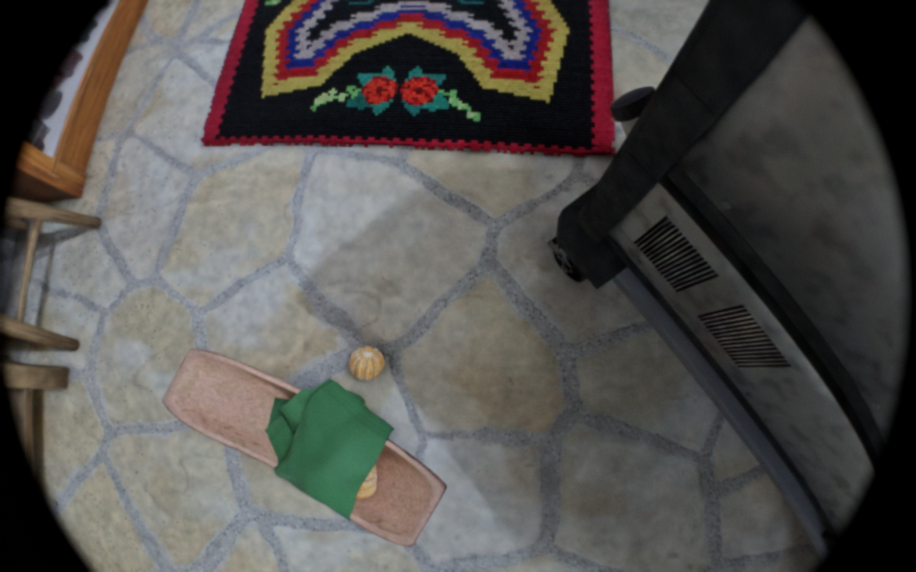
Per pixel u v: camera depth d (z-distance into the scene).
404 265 0.712
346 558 0.632
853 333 0.261
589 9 0.774
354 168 0.752
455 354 0.679
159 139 0.801
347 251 0.724
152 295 0.738
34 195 0.760
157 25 0.869
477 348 0.678
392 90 0.768
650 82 0.742
